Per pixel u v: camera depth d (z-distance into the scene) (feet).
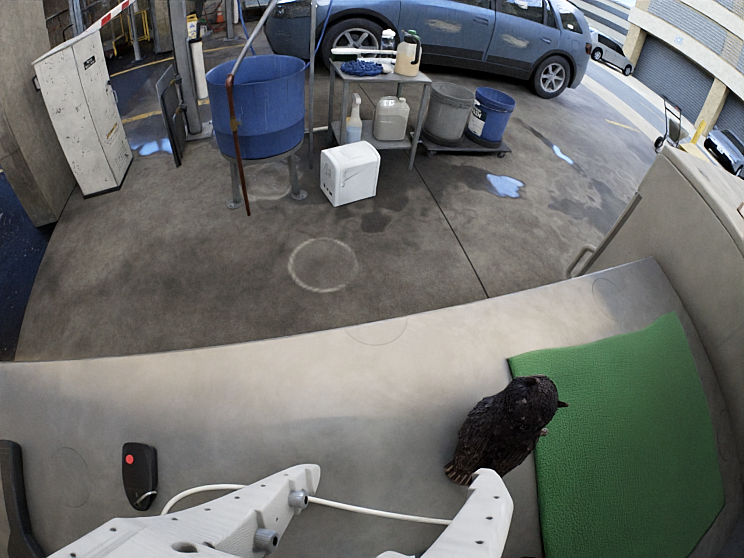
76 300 4.109
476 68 10.274
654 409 0.867
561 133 9.297
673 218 1.302
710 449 0.679
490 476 0.251
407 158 6.914
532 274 5.179
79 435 0.706
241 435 0.822
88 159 4.943
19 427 0.636
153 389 0.862
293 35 8.312
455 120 6.306
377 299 4.660
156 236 5.064
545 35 8.962
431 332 1.077
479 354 1.036
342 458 0.811
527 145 8.156
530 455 0.818
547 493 0.720
